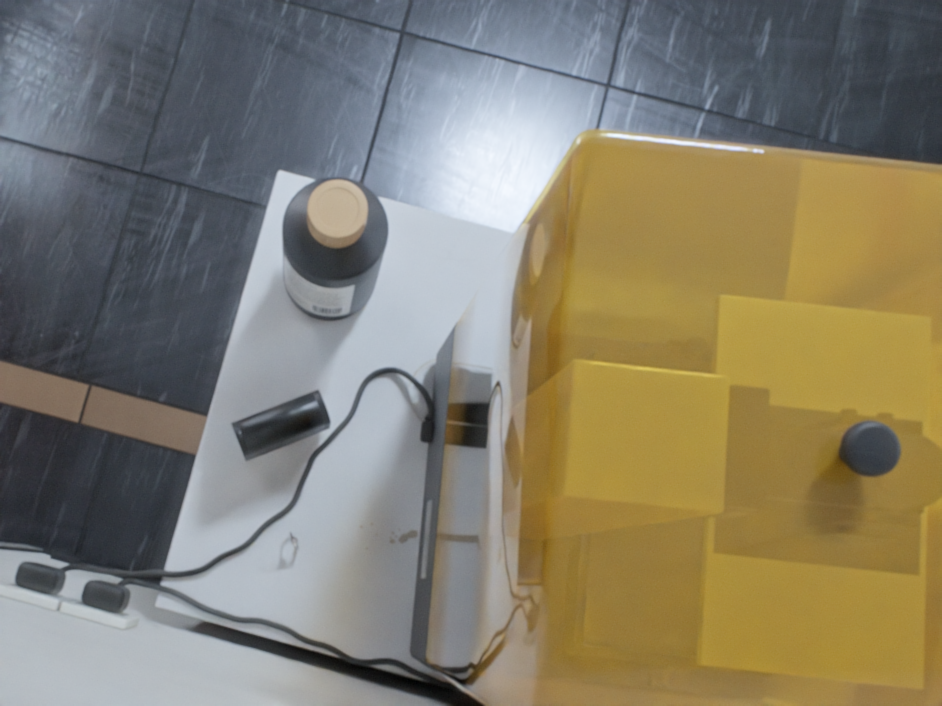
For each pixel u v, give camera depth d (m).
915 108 1.903
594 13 1.925
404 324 1.016
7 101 1.890
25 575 0.838
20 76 1.897
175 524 1.783
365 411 1.003
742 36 1.921
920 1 1.934
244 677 0.722
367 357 1.011
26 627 0.664
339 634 0.972
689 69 1.910
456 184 1.875
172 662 0.693
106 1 1.920
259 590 0.978
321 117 1.891
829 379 0.612
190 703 0.533
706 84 1.906
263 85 1.899
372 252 0.870
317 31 1.915
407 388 1.007
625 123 1.895
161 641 0.815
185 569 0.980
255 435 0.922
